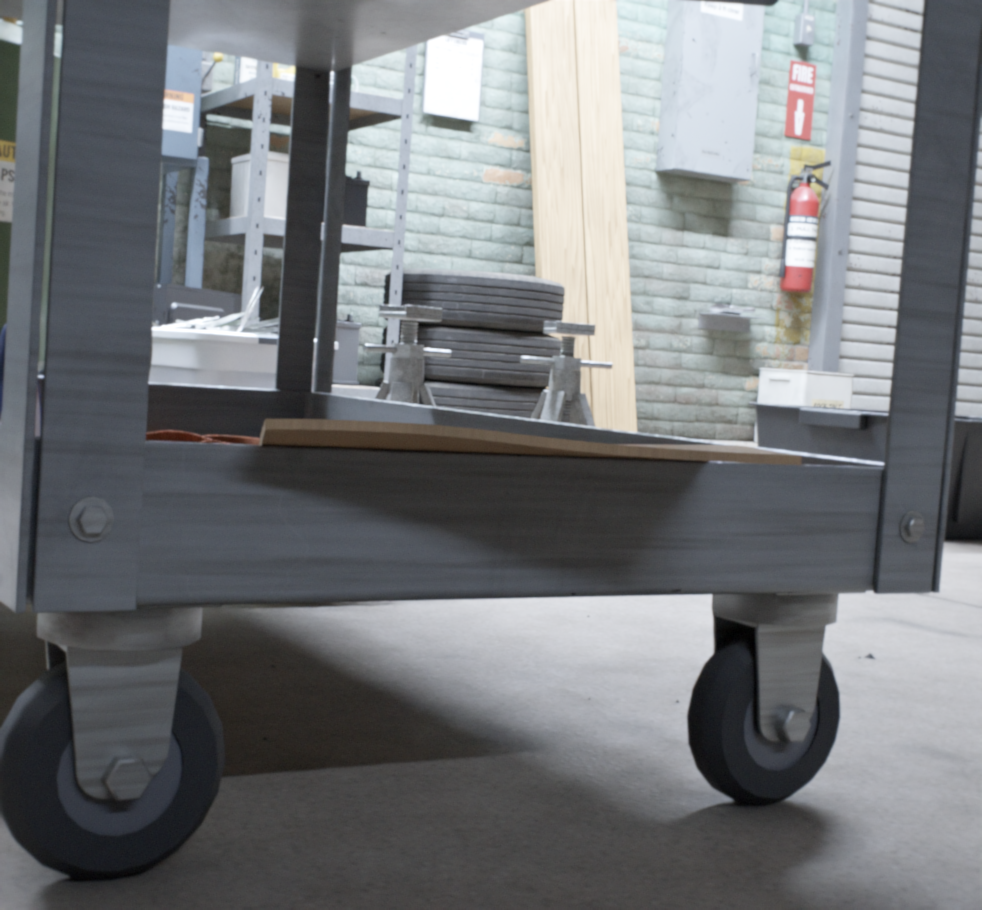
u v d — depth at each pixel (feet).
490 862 2.309
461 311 15.204
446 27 4.130
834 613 2.666
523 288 15.318
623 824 2.552
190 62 14.139
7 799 2.024
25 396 1.819
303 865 2.236
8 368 1.904
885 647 4.520
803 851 2.474
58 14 4.314
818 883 2.319
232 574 1.982
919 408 2.567
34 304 1.809
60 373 1.832
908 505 2.574
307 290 4.965
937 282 2.563
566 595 2.260
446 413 4.169
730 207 19.379
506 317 15.260
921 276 2.543
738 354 19.657
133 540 1.895
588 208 17.419
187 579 1.951
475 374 15.279
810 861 2.424
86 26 1.812
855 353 20.421
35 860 2.177
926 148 2.524
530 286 15.364
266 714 3.147
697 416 19.402
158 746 2.090
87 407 1.852
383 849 2.334
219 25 4.309
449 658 3.881
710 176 18.894
